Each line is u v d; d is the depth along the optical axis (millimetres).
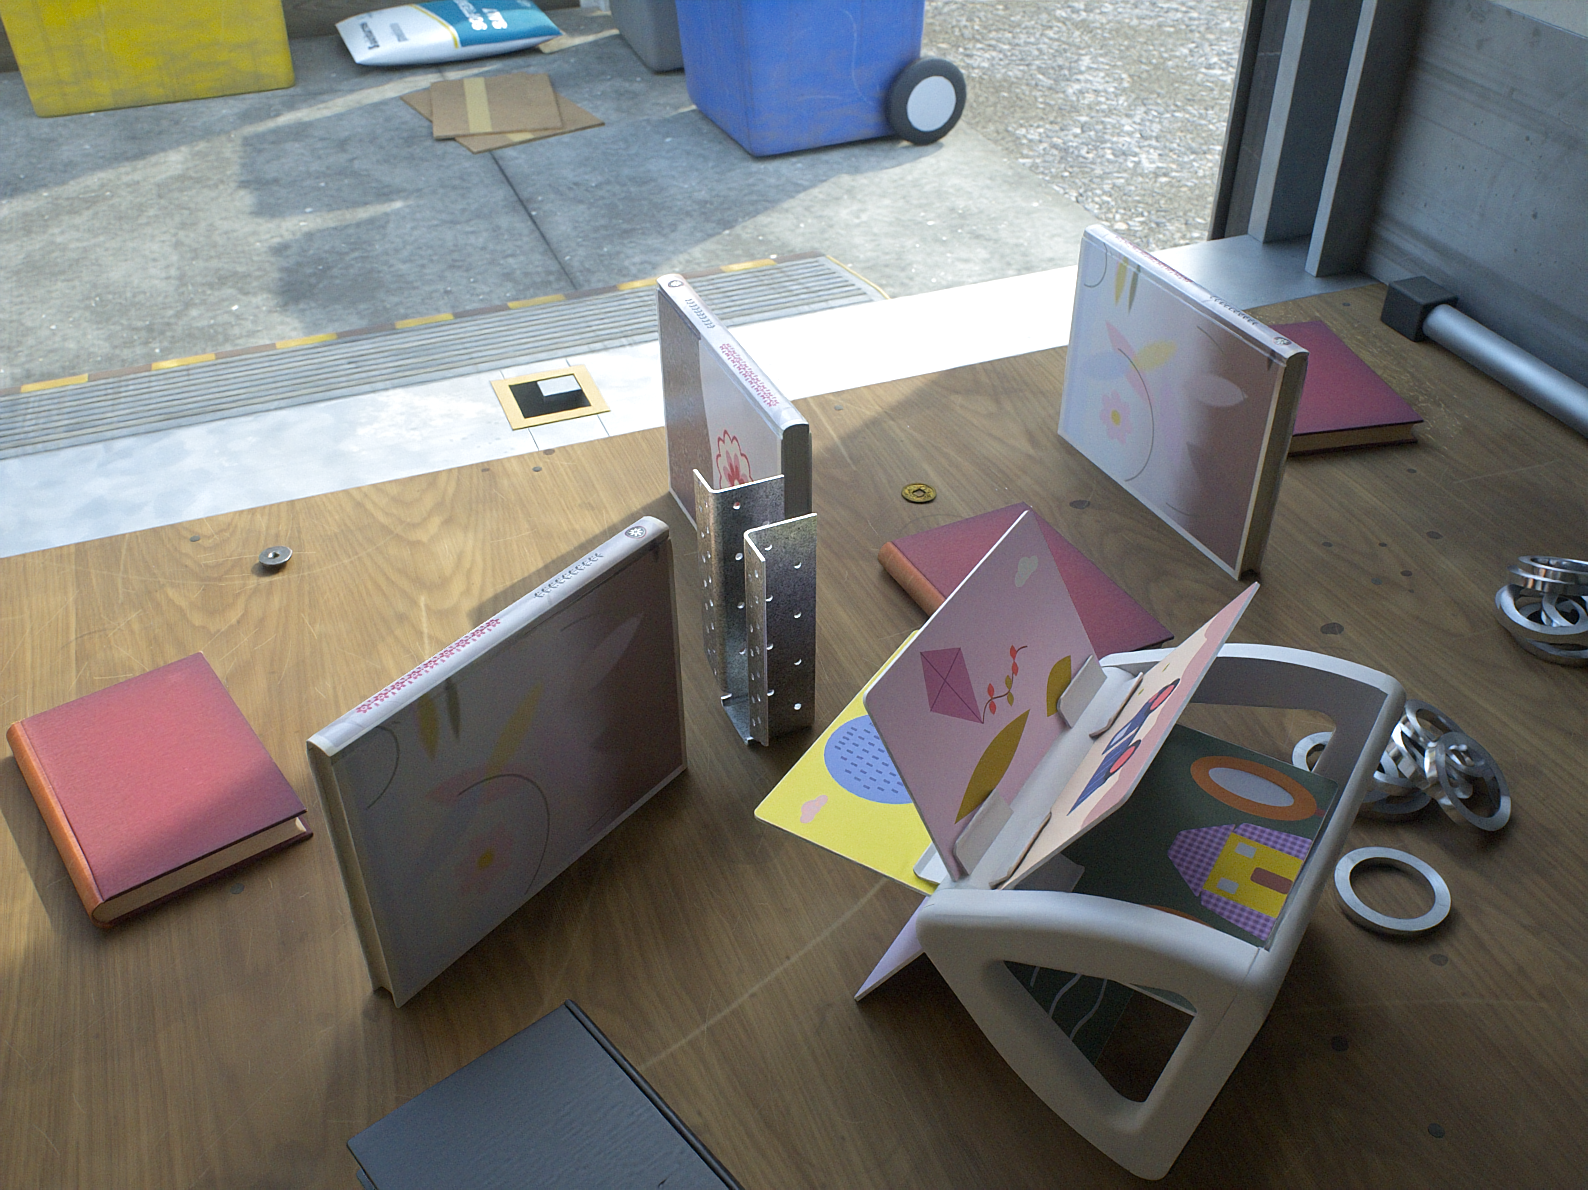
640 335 2598
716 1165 732
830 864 930
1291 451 1308
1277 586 1157
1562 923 889
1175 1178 758
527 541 1212
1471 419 1358
